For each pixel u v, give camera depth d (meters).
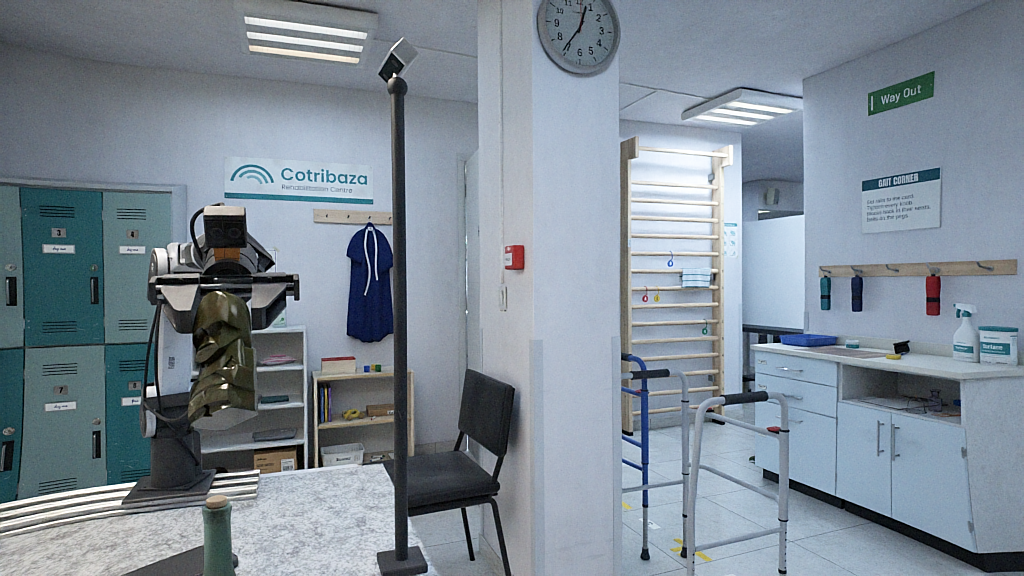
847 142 3.327
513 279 2.140
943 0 2.662
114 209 2.866
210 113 3.448
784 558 1.957
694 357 4.646
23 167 3.126
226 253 0.636
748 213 7.422
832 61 3.308
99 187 2.841
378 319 3.730
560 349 2.005
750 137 5.105
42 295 2.764
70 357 2.805
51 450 2.786
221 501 0.493
